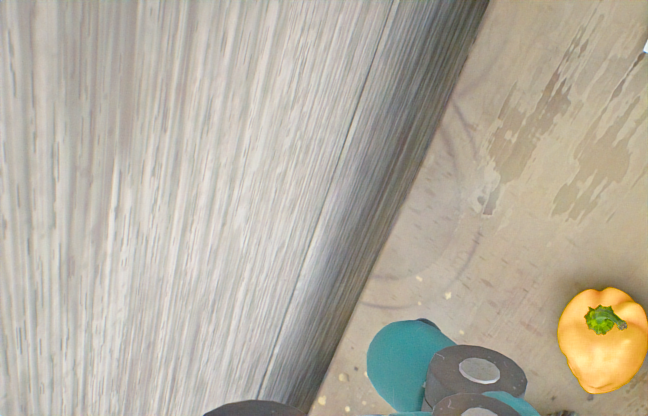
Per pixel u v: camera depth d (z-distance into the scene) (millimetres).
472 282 321
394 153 367
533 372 336
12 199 146
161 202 197
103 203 174
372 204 389
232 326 310
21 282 164
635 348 267
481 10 349
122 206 181
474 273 318
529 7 243
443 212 307
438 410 103
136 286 213
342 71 249
